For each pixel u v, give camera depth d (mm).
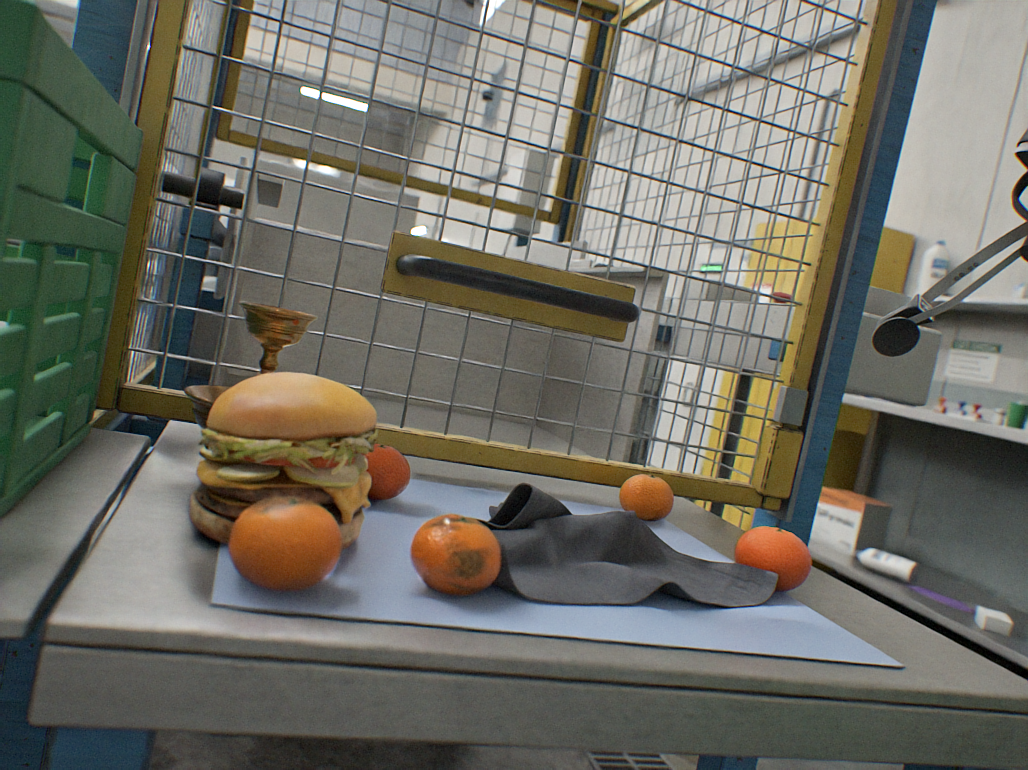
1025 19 3706
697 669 451
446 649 408
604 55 1805
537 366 1431
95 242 564
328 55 742
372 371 1350
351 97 19294
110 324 709
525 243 2716
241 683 378
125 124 590
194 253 1139
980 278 714
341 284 1319
